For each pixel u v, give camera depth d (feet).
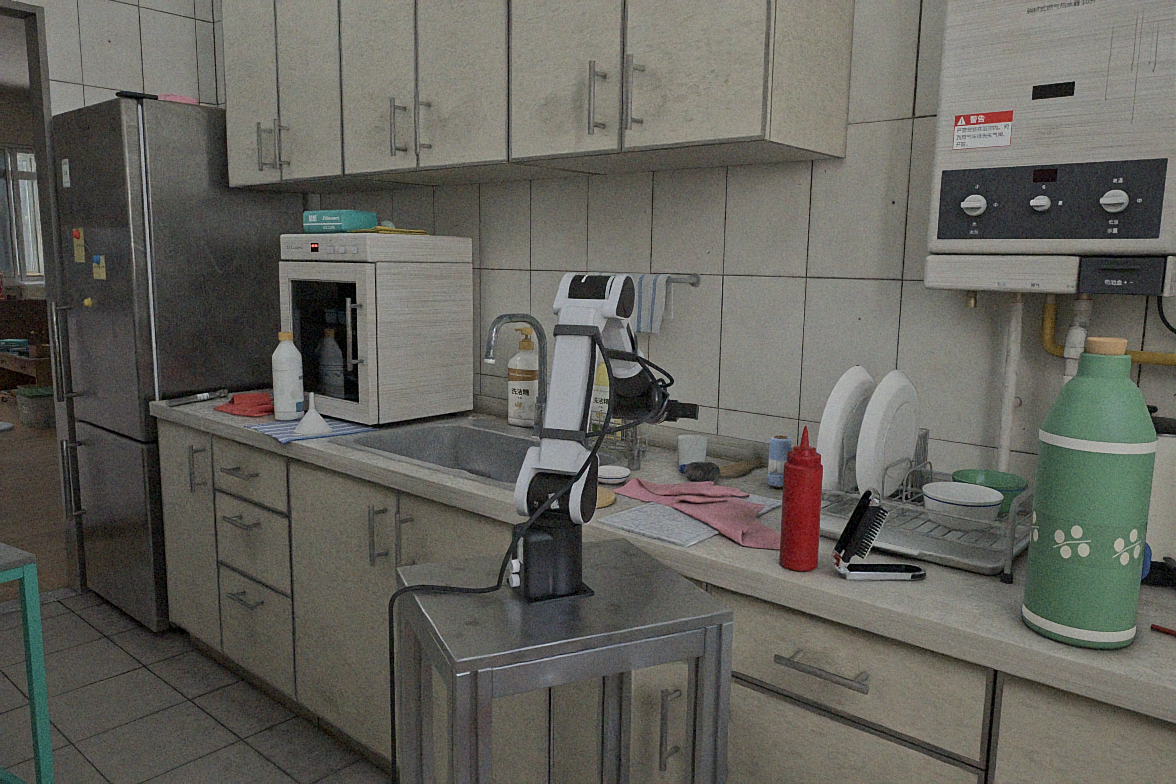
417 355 7.452
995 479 4.710
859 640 3.829
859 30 5.456
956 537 4.589
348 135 7.388
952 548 4.409
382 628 6.307
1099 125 4.232
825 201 5.723
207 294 9.028
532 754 5.356
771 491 5.495
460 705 3.028
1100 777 3.240
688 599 3.573
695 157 5.688
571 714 5.090
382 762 6.853
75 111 8.953
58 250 9.764
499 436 7.200
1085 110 4.265
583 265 7.177
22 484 15.180
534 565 3.519
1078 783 3.293
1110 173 4.219
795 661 3.909
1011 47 4.453
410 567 3.893
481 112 6.283
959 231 4.711
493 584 3.705
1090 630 3.271
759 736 4.231
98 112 8.565
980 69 4.561
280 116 8.061
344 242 7.165
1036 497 3.421
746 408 6.287
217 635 8.152
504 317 6.546
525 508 3.590
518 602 3.515
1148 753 3.127
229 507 7.717
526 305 7.668
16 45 20.110
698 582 4.379
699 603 3.533
